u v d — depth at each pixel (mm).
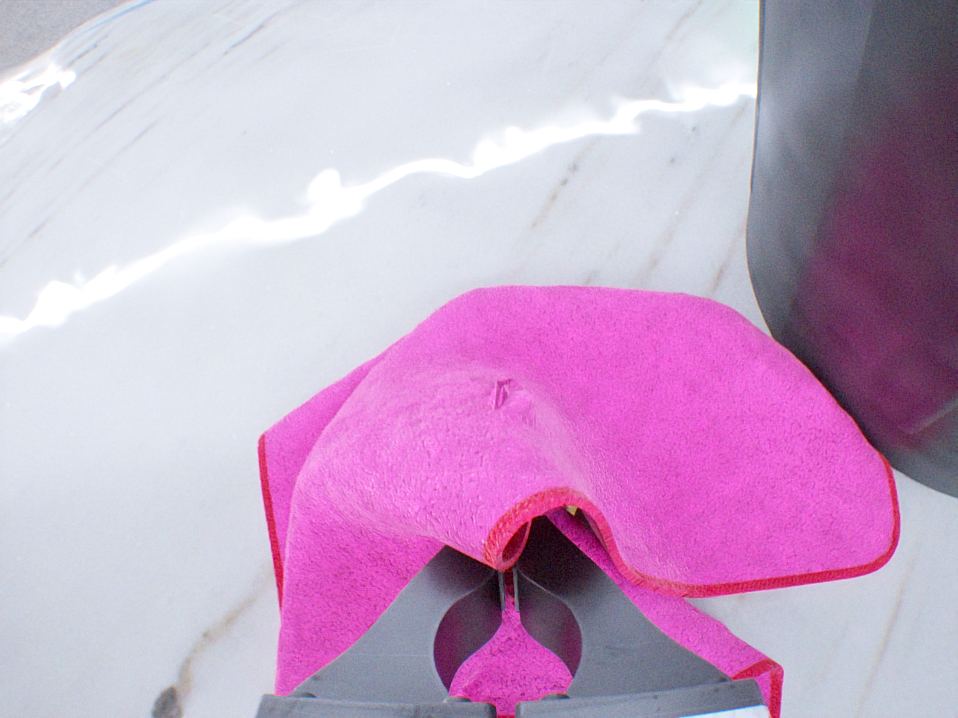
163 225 298
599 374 208
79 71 427
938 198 101
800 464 183
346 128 315
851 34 102
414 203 278
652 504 189
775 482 186
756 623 168
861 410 176
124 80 397
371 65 345
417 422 161
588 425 198
